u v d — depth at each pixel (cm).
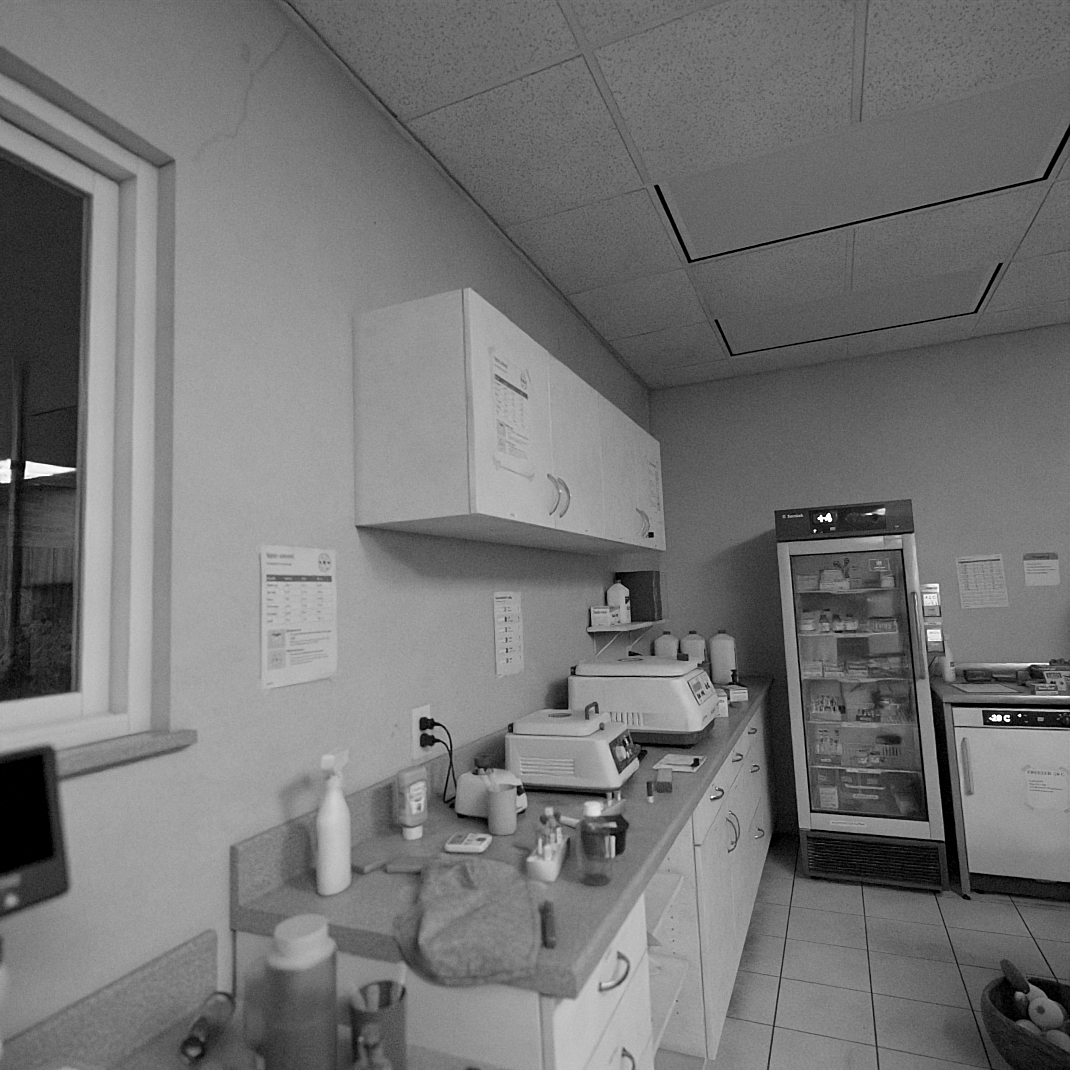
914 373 382.7
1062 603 347.8
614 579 343.7
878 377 389.9
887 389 387.6
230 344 129.3
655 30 159.2
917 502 377.4
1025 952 256.7
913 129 199.8
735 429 420.0
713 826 213.4
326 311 155.7
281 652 134.6
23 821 56.9
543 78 172.4
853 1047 208.1
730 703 297.8
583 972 95.9
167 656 112.9
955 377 374.5
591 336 340.4
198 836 114.7
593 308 311.6
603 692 232.2
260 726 128.7
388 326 159.4
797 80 176.8
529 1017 96.2
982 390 368.9
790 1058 204.5
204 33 129.5
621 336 346.9
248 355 133.2
